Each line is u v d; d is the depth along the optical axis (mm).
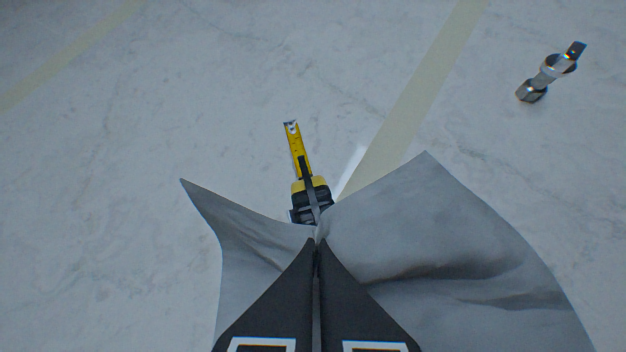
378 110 279
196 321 207
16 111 323
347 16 348
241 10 373
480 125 261
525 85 259
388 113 276
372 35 329
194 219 244
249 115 291
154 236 240
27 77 348
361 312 76
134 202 257
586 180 229
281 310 75
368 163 253
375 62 309
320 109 286
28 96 333
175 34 362
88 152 287
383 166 250
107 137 294
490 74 287
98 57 354
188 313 210
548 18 315
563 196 224
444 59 301
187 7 386
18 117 318
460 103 274
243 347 61
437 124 265
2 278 235
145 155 279
